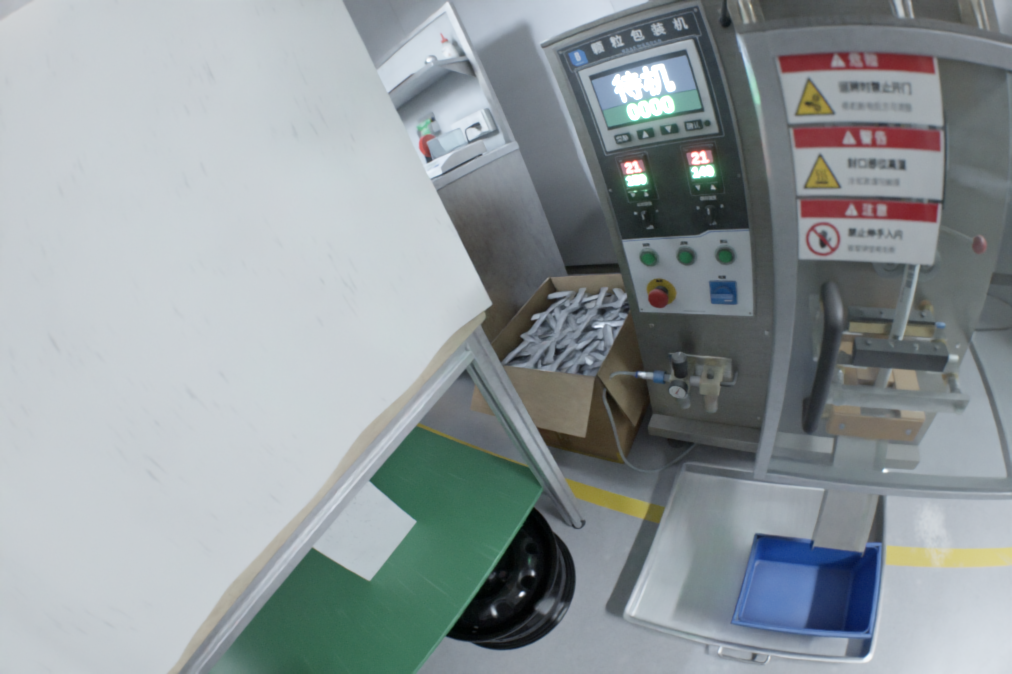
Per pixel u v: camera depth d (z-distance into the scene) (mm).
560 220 1939
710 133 408
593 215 1802
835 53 108
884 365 301
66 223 119
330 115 310
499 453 1200
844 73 112
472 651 654
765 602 498
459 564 663
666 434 847
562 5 1113
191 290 223
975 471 345
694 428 799
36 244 97
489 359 560
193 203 219
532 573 661
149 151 173
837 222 172
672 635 541
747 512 692
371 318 370
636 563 722
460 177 1112
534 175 1829
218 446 239
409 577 666
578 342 1012
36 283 101
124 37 110
